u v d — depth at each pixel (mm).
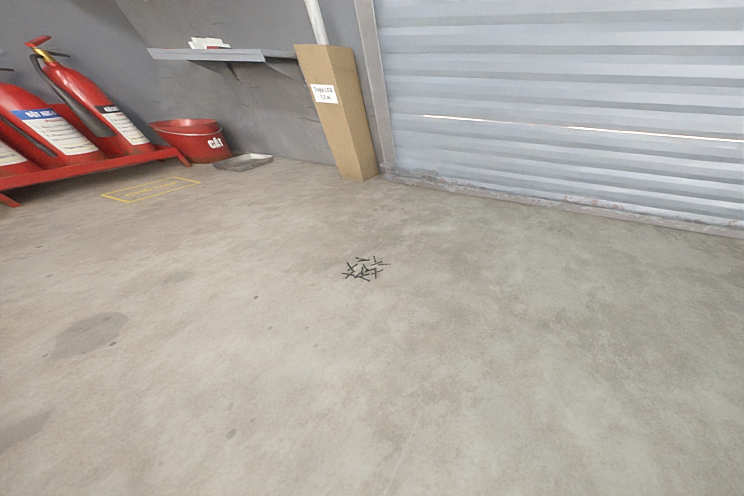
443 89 805
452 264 669
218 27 972
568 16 592
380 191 1065
